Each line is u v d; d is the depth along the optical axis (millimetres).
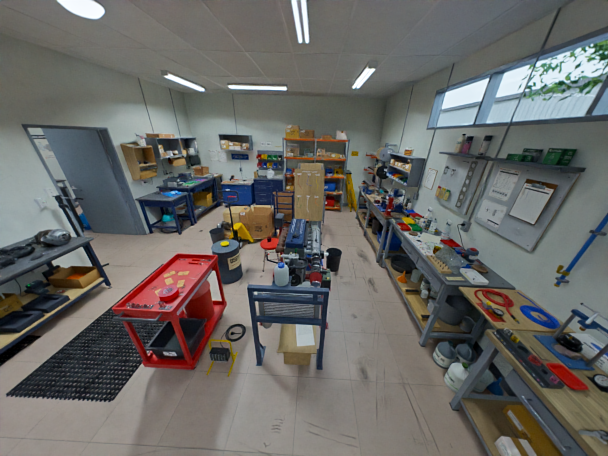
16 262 2007
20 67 2377
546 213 1500
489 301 1565
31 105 2476
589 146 1313
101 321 2298
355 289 2903
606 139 1240
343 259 3603
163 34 2114
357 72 3134
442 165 2789
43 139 5195
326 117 5317
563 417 927
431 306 1908
